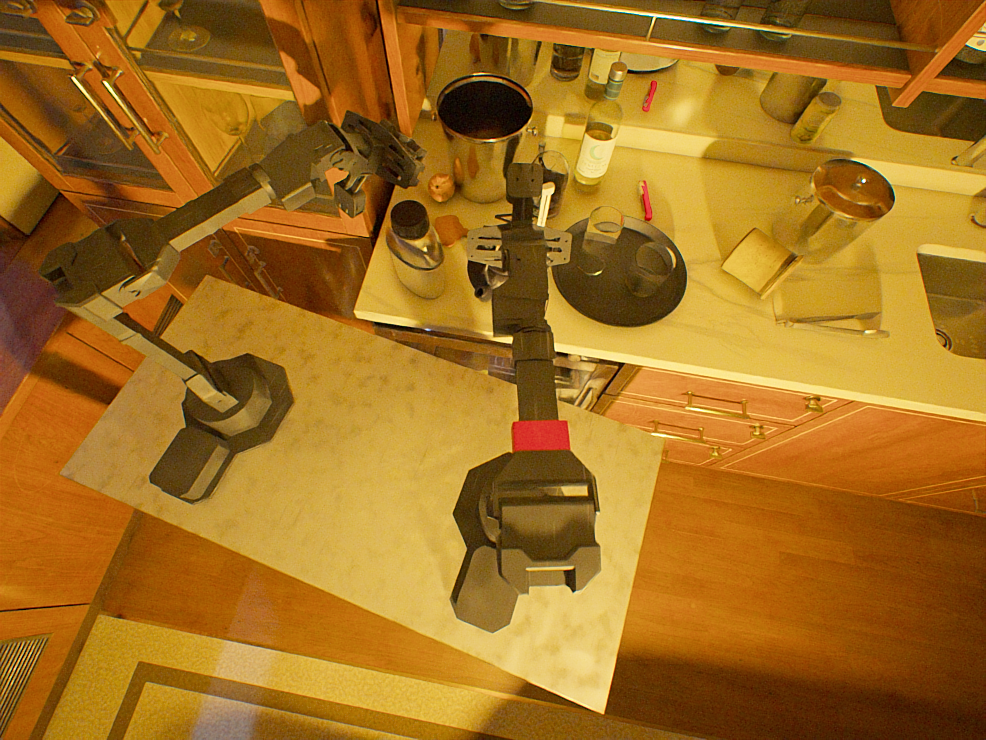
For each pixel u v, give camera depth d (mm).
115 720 1455
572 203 1141
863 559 1686
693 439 1321
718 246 1097
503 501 458
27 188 1299
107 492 875
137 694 1483
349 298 1385
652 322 984
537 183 620
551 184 945
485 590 772
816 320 1016
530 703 1493
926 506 1650
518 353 520
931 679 1540
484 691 1503
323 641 1551
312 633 1560
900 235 1121
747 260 983
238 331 1016
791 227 1041
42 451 1249
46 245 1322
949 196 1174
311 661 1528
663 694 1510
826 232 984
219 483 882
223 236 1202
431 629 795
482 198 1112
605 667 777
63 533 1353
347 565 833
